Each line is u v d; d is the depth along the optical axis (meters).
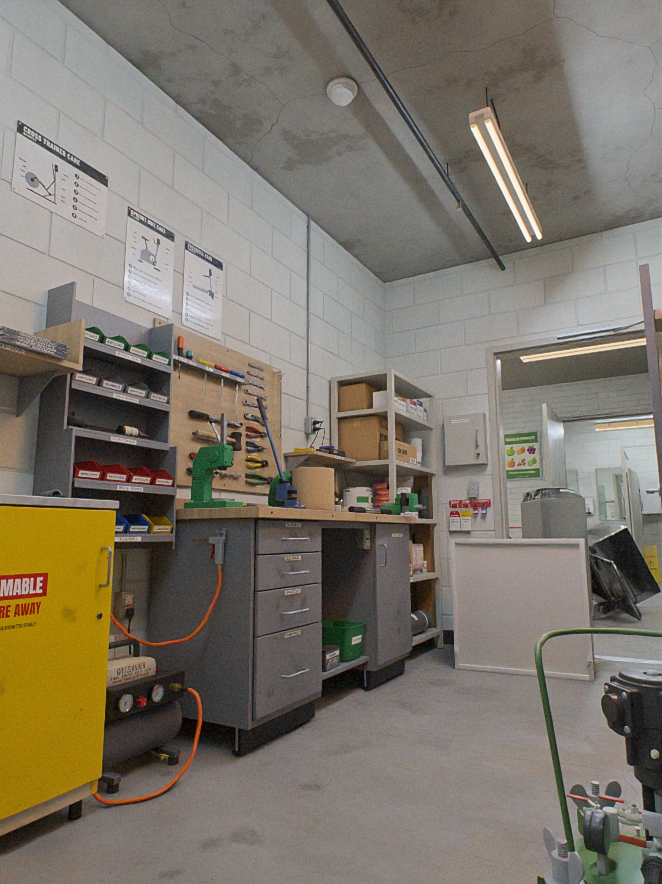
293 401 3.581
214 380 2.933
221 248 3.098
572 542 3.323
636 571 5.820
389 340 4.863
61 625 1.618
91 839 1.546
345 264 4.357
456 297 4.621
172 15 2.399
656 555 9.532
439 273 4.718
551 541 3.370
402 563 3.373
